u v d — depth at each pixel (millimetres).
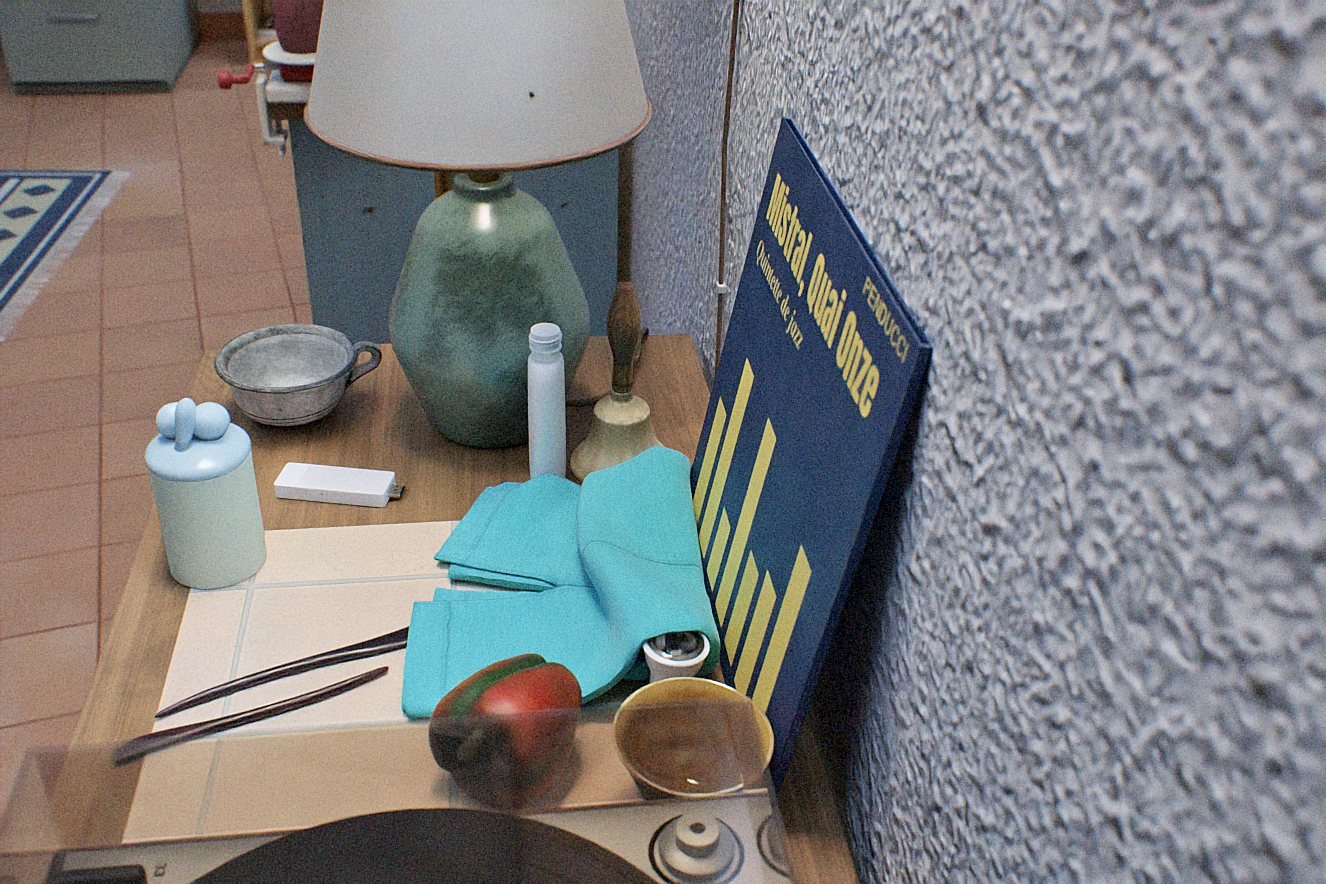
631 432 1032
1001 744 545
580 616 891
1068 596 474
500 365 1010
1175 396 393
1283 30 332
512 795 735
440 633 878
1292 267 333
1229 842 374
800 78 840
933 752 633
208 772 780
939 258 594
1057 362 474
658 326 1620
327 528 985
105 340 2812
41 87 4107
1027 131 492
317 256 1816
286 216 3390
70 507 2306
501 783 734
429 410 1071
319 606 910
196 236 3270
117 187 3515
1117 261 425
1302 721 337
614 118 922
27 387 2640
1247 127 350
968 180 554
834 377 715
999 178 521
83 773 778
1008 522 527
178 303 2966
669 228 1483
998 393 531
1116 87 421
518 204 1011
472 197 999
